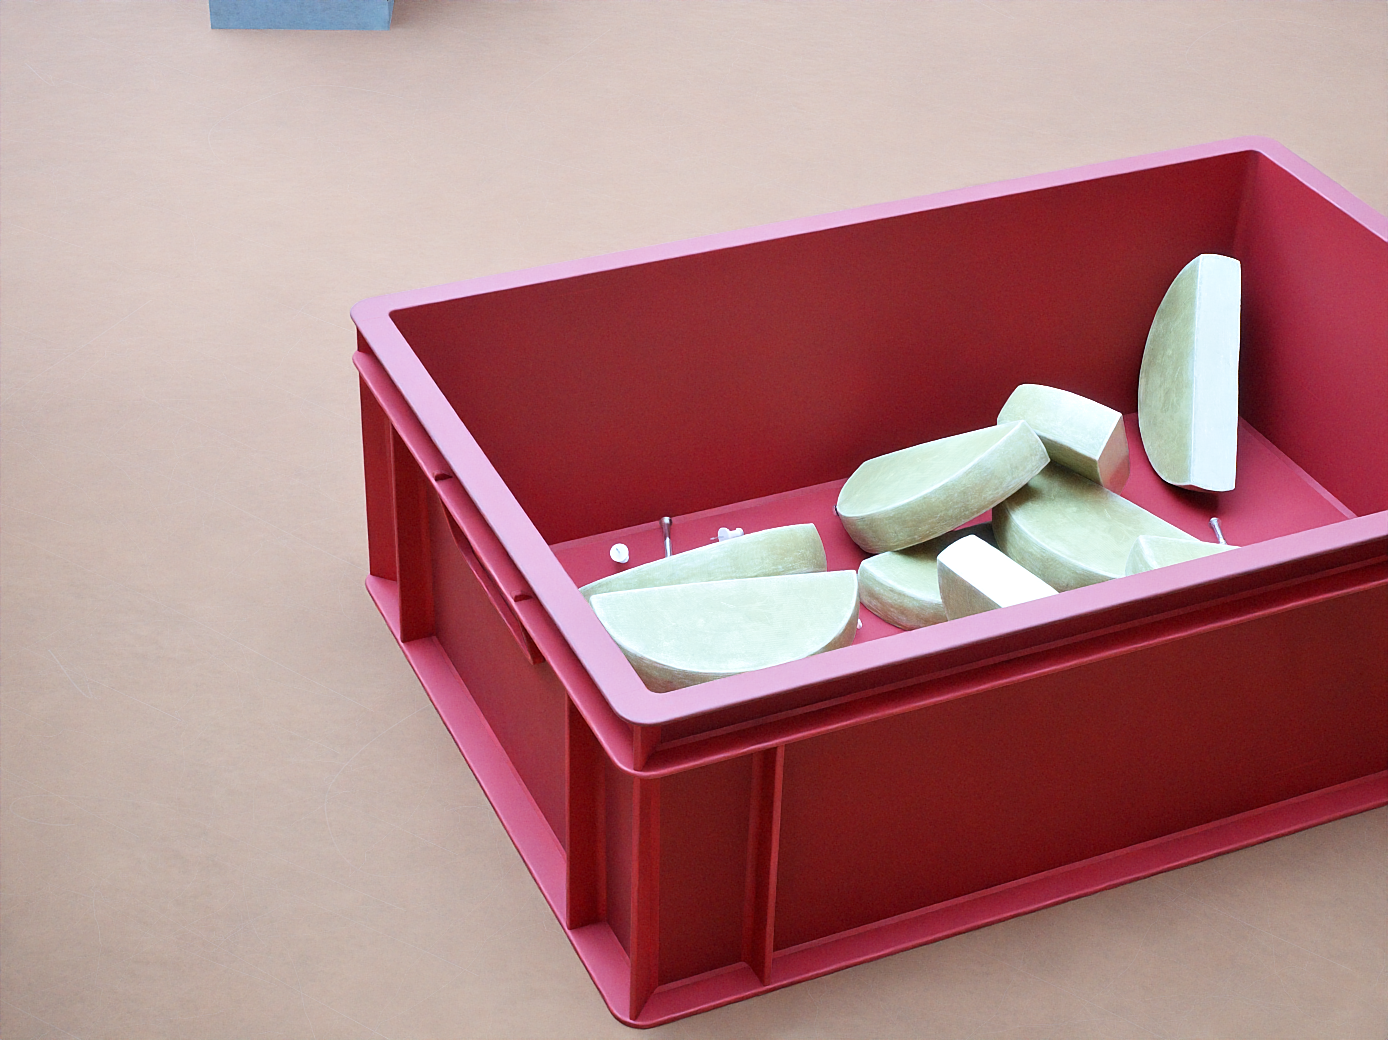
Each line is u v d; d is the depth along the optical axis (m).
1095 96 1.942
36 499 1.445
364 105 1.894
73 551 1.403
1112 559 1.325
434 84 1.928
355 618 1.358
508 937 1.158
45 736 1.269
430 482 1.275
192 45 1.977
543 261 1.698
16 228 1.717
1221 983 1.145
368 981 1.132
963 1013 1.125
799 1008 1.125
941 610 1.338
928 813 1.139
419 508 1.294
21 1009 1.112
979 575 1.276
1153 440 1.488
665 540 1.413
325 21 2.005
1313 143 1.883
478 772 1.249
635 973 1.096
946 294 1.436
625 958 1.142
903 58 1.992
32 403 1.531
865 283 1.408
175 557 1.401
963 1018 1.123
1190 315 1.466
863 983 1.139
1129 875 1.199
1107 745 1.166
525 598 1.130
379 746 1.269
